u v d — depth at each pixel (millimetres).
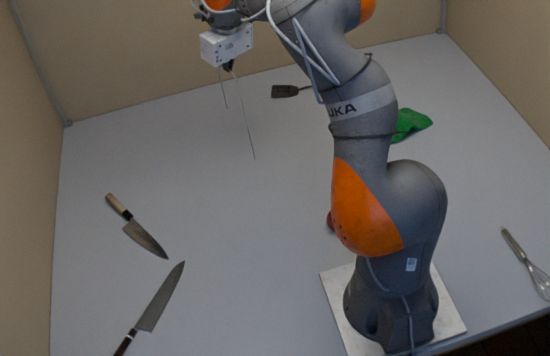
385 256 1173
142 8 1867
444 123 1806
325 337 1319
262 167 1776
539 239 1419
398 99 1928
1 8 1624
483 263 1397
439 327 1275
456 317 1286
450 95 1907
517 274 1354
